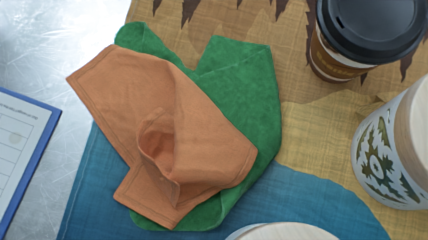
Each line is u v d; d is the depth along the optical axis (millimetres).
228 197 420
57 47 470
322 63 419
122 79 456
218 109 426
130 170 442
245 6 480
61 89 462
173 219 428
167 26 475
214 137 413
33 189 443
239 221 438
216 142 413
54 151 450
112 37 473
